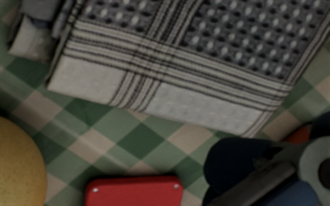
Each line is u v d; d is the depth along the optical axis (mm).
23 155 360
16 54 354
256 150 152
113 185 439
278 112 445
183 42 367
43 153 422
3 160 348
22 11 332
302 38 381
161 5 352
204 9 359
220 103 394
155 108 384
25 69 379
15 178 349
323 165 112
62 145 421
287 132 460
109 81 365
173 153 447
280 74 393
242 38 374
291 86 404
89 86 362
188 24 362
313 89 439
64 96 397
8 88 384
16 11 353
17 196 348
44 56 361
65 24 344
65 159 429
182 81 378
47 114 403
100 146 429
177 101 385
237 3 359
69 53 347
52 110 402
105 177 448
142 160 445
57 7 341
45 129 410
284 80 397
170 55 369
